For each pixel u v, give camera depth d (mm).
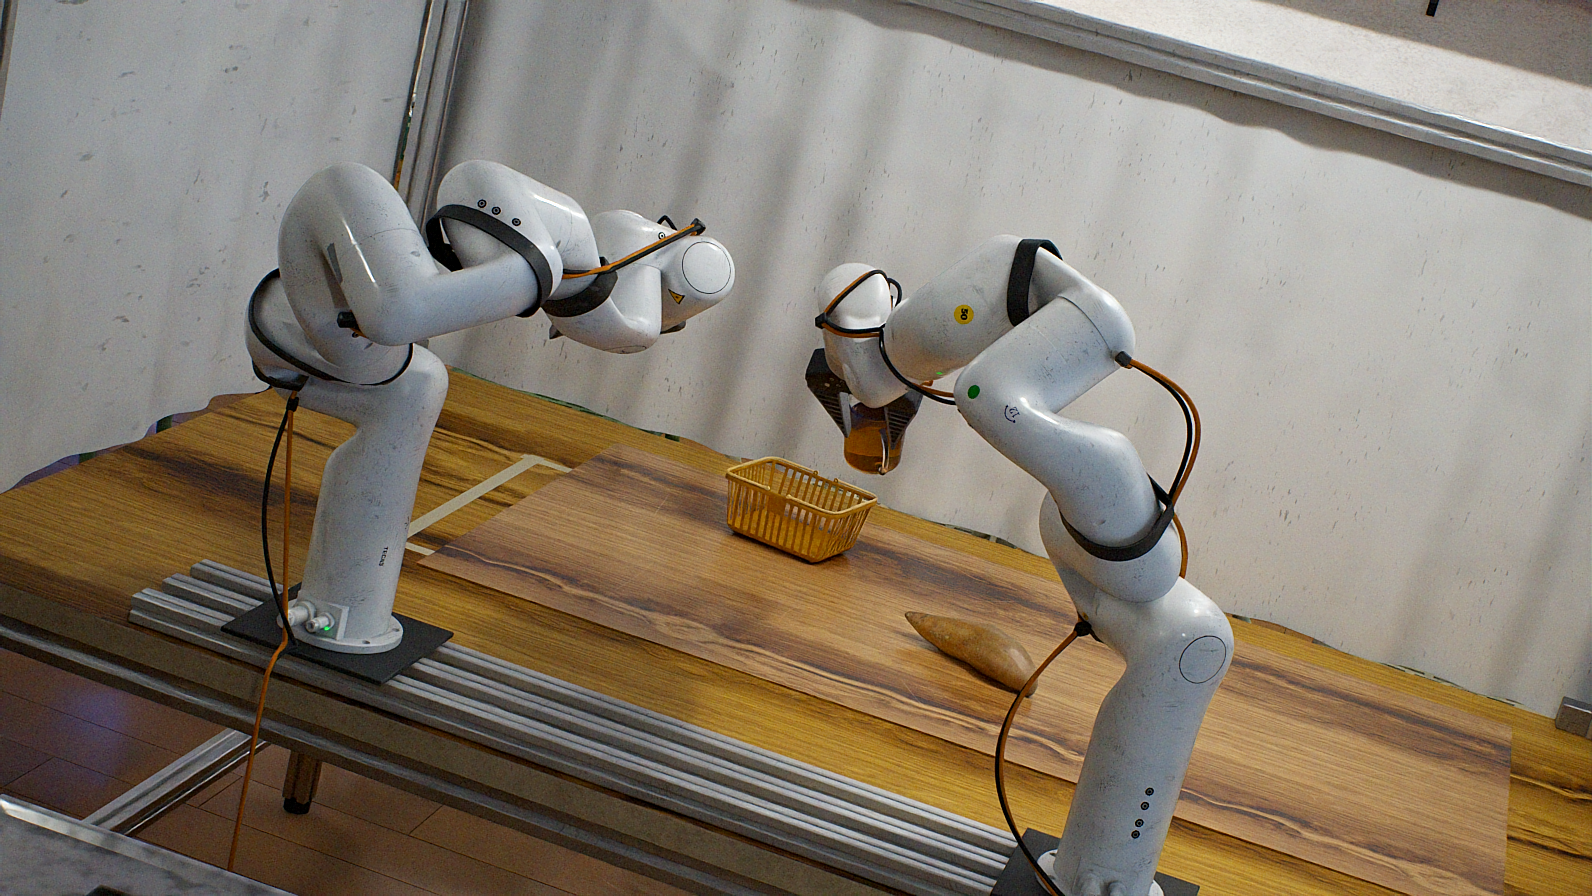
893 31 3507
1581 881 2896
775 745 2721
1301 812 2888
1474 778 3131
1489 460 3413
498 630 2847
